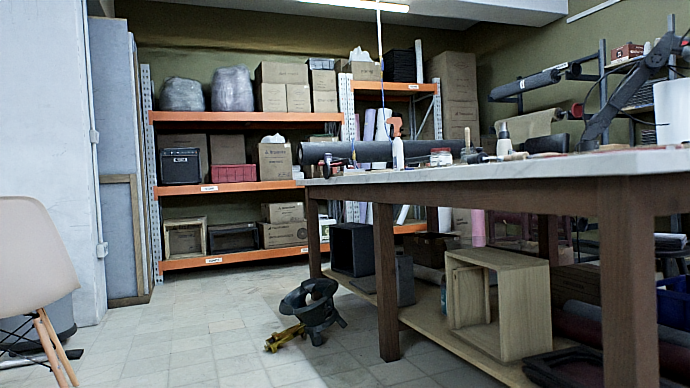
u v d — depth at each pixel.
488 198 1.188
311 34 4.768
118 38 3.015
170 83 3.784
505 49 4.838
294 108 4.127
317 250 2.907
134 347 2.215
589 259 3.663
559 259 2.416
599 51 3.723
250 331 2.364
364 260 2.675
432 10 3.771
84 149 2.588
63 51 2.545
